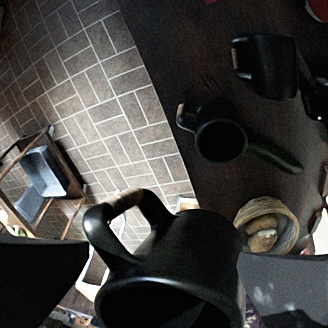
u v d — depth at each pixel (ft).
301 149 1.241
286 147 1.267
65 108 4.829
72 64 4.103
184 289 0.222
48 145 5.119
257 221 1.596
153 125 4.673
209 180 1.578
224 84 1.133
